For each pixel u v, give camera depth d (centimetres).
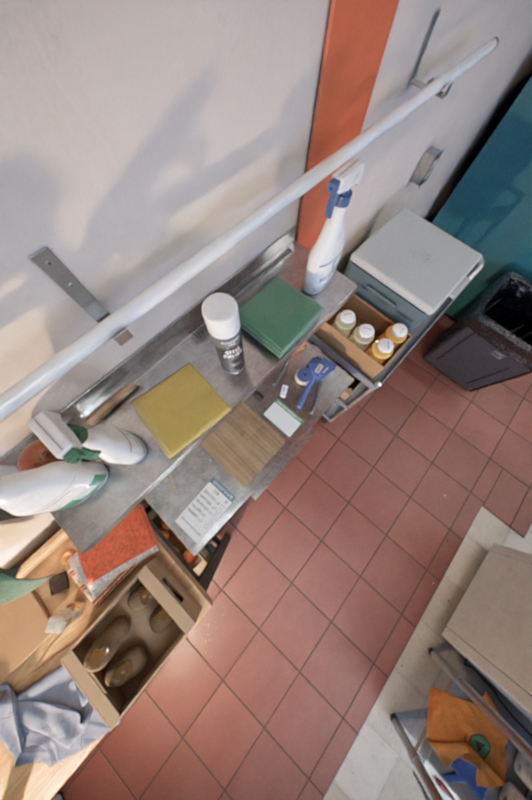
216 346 47.6
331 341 108.4
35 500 38.1
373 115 61.3
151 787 127.5
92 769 128.9
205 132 35.9
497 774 116.2
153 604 79.0
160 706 137.0
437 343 186.4
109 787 127.1
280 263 69.4
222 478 89.6
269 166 48.4
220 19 28.9
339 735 135.3
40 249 31.0
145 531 82.7
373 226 116.2
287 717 137.0
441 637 150.5
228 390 57.7
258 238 60.6
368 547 163.2
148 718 135.4
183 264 39.9
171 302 53.6
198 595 80.5
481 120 128.6
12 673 73.4
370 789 130.1
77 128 26.4
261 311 59.1
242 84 35.2
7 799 65.8
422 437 186.3
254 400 98.8
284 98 41.3
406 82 62.1
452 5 55.7
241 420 95.9
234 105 36.3
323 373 99.0
